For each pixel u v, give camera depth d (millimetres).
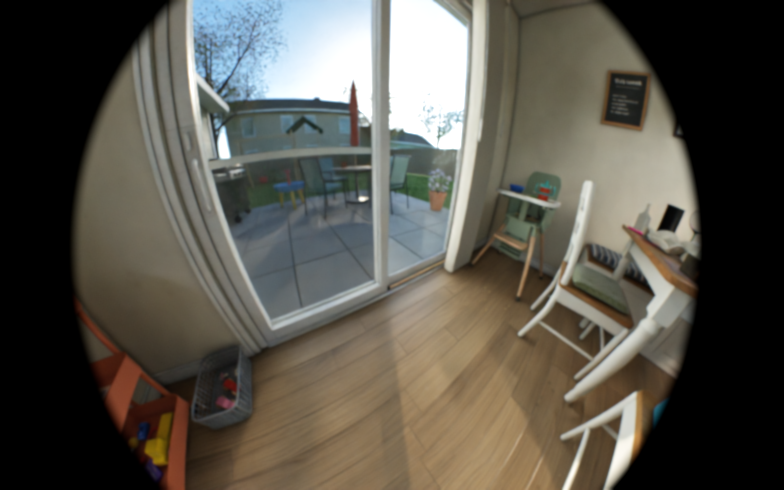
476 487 333
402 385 695
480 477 358
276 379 667
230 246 558
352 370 753
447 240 1553
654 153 444
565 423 422
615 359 328
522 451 394
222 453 347
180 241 408
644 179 550
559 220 1215
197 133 357
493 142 1052
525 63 1002
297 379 685
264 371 689
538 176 1153
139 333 360
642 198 590
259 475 331
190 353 537
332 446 470
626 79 429
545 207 901
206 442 355
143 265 341
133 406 230
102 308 238
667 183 410
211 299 537
